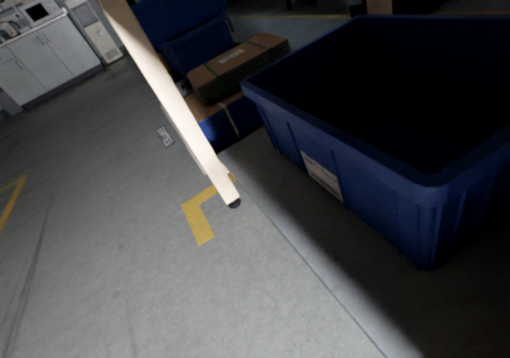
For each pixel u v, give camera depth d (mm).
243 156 796
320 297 620
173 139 1525
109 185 1415
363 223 496
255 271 732
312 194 592
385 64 684
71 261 1066
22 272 1136
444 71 557
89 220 1238
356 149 340
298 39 1982
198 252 856
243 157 793
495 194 356
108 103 2723
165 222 1024
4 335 908
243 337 620
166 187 1197
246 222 872
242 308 670
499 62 464
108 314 810
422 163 533
